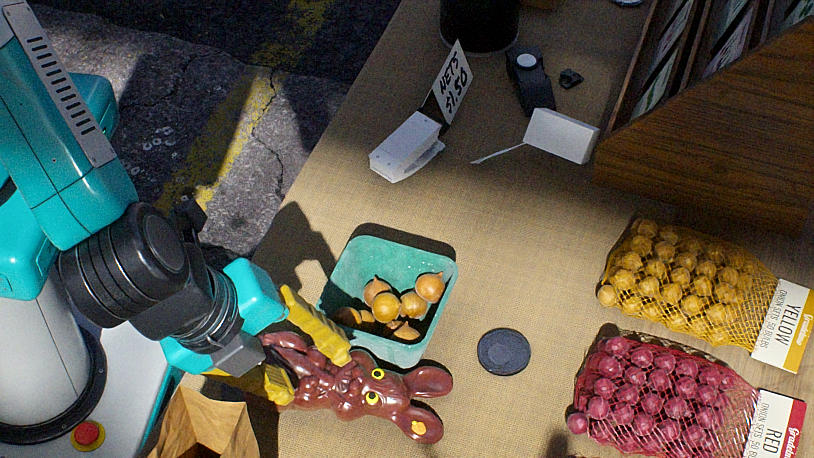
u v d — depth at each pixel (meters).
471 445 1.165
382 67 1.509
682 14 1.412
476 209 1.358
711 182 1.309
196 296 0.907
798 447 1.155
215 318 0.940
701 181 1.314
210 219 2.357
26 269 1.236
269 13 2.752
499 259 1.312
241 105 2.559
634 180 1.350
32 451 1.552
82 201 0.848
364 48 2.669
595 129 1.356
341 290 1.233
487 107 1.461
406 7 1.583
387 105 1.466
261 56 2.658
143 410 1.594
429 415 1.171
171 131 2.512
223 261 2.289
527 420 1.182
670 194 1.346
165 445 0.973
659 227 1.307
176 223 1.012
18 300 1.388
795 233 1.319
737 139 1.250
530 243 1.326
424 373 1.198
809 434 1.164
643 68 1.478
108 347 1.660
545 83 1.456
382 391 1.159
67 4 2.794
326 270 1.305
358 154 1.414
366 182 1.386
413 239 1.331
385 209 1.359
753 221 1.329
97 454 1.550
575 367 1.221
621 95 1.405
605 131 1.434
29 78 0.831
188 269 0.896
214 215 2.363
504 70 1.503
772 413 1.172
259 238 2.324
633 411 1.144
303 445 1.167
